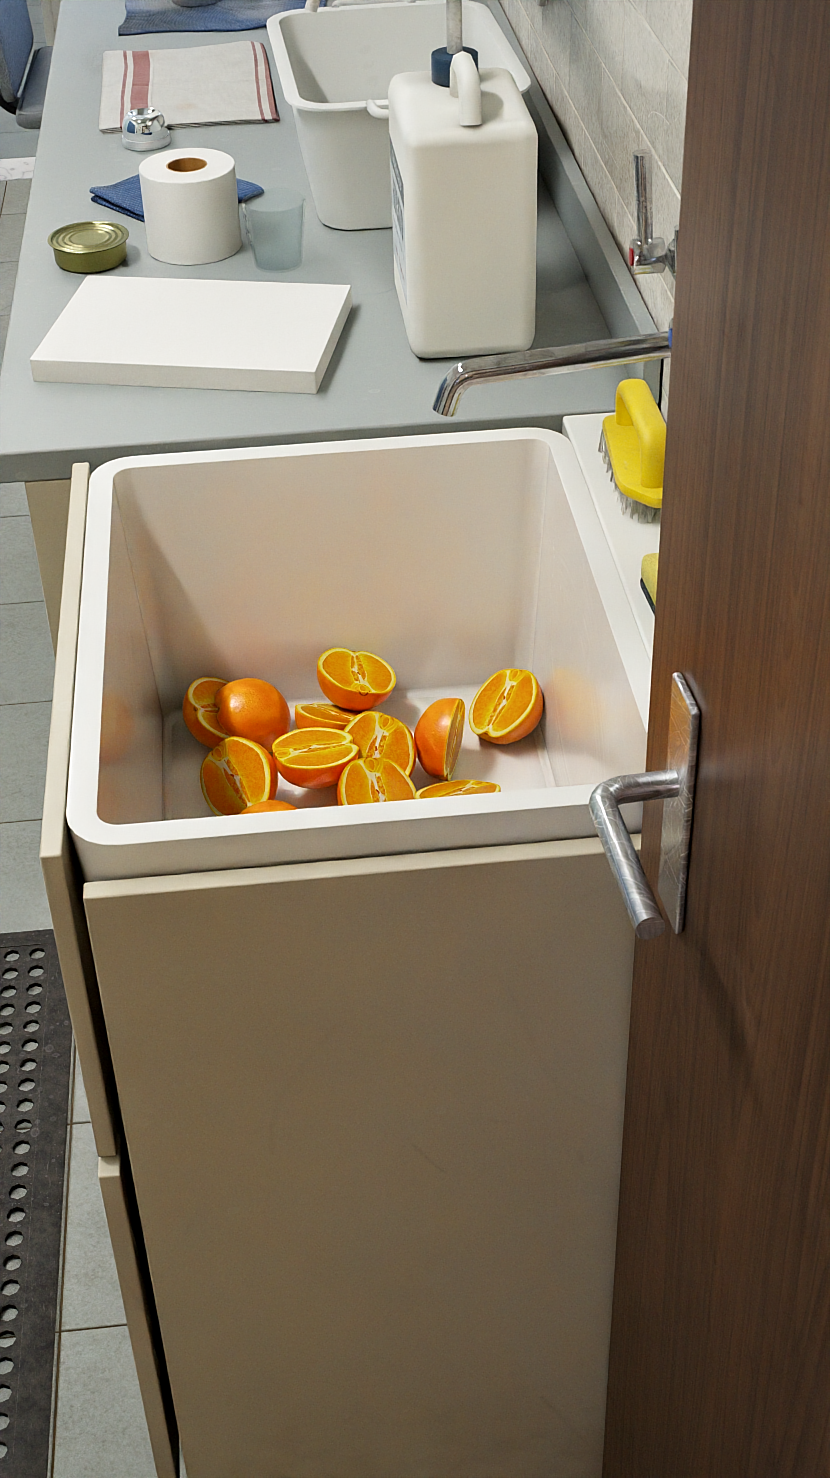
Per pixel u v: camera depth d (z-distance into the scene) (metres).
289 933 1.380
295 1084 1.478
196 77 2.668
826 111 0.801
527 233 1.862
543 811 1.362
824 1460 1.047
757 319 0.924
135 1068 1.448
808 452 0.874
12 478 1.822
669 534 1.136
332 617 1.890
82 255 2.123
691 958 1.208
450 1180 1.568
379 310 2.043
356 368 1.932
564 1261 1.651
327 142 2.138
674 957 1.253
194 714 1.841
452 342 1.922
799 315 0.864
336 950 1.395
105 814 1.412
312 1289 1.636
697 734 1.122
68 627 1.568
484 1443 1.808
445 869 1.359
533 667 1.919
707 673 1.090
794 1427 1.100
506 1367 1.737
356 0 2.420
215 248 2.148
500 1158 1.558
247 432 1.826
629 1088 1.448
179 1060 1.448
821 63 0.800
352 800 1.736
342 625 1.896
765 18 0.861
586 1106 1.530
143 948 1.373
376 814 1.357
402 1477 1.828
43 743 2.923
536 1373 1.748
